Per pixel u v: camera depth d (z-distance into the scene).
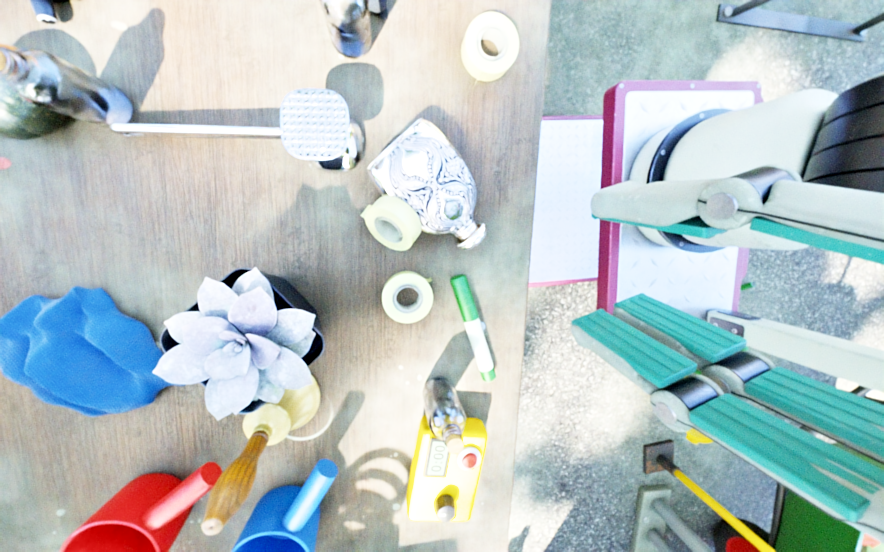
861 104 0.227
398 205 0.303
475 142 0.352
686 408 0.111
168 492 0.341
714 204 0.092
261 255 0.338
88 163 0.303
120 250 0.319
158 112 0.305
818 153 0.256
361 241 0.351
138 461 0.354
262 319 0.251
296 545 0.381
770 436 0.094
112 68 0.294
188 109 0.308
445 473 0.364
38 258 0.310
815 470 0.084
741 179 0.087
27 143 0.294
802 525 1.173
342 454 0.388
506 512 0.436
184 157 0.314
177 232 0.323
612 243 0.418
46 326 0.285
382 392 0.382
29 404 0.329
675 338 0.136
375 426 0.388
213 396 0.256
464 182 0.317
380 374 0.378
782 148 0.284
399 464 0.401
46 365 0.283
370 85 0.327
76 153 0.301
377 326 0.369
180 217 0.322
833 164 0.236
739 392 0.116
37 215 0.304
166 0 0.292
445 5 0.326
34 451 0.337
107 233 0.315
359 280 0.357
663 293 0.441
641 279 0.432
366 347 0.371
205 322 0.241
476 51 0.319
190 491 0.300
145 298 0.329
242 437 0.367
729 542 1.611
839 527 1.051
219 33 0.302
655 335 0.144
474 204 0.329
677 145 0.356
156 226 0.320
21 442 0.334
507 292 0.385
